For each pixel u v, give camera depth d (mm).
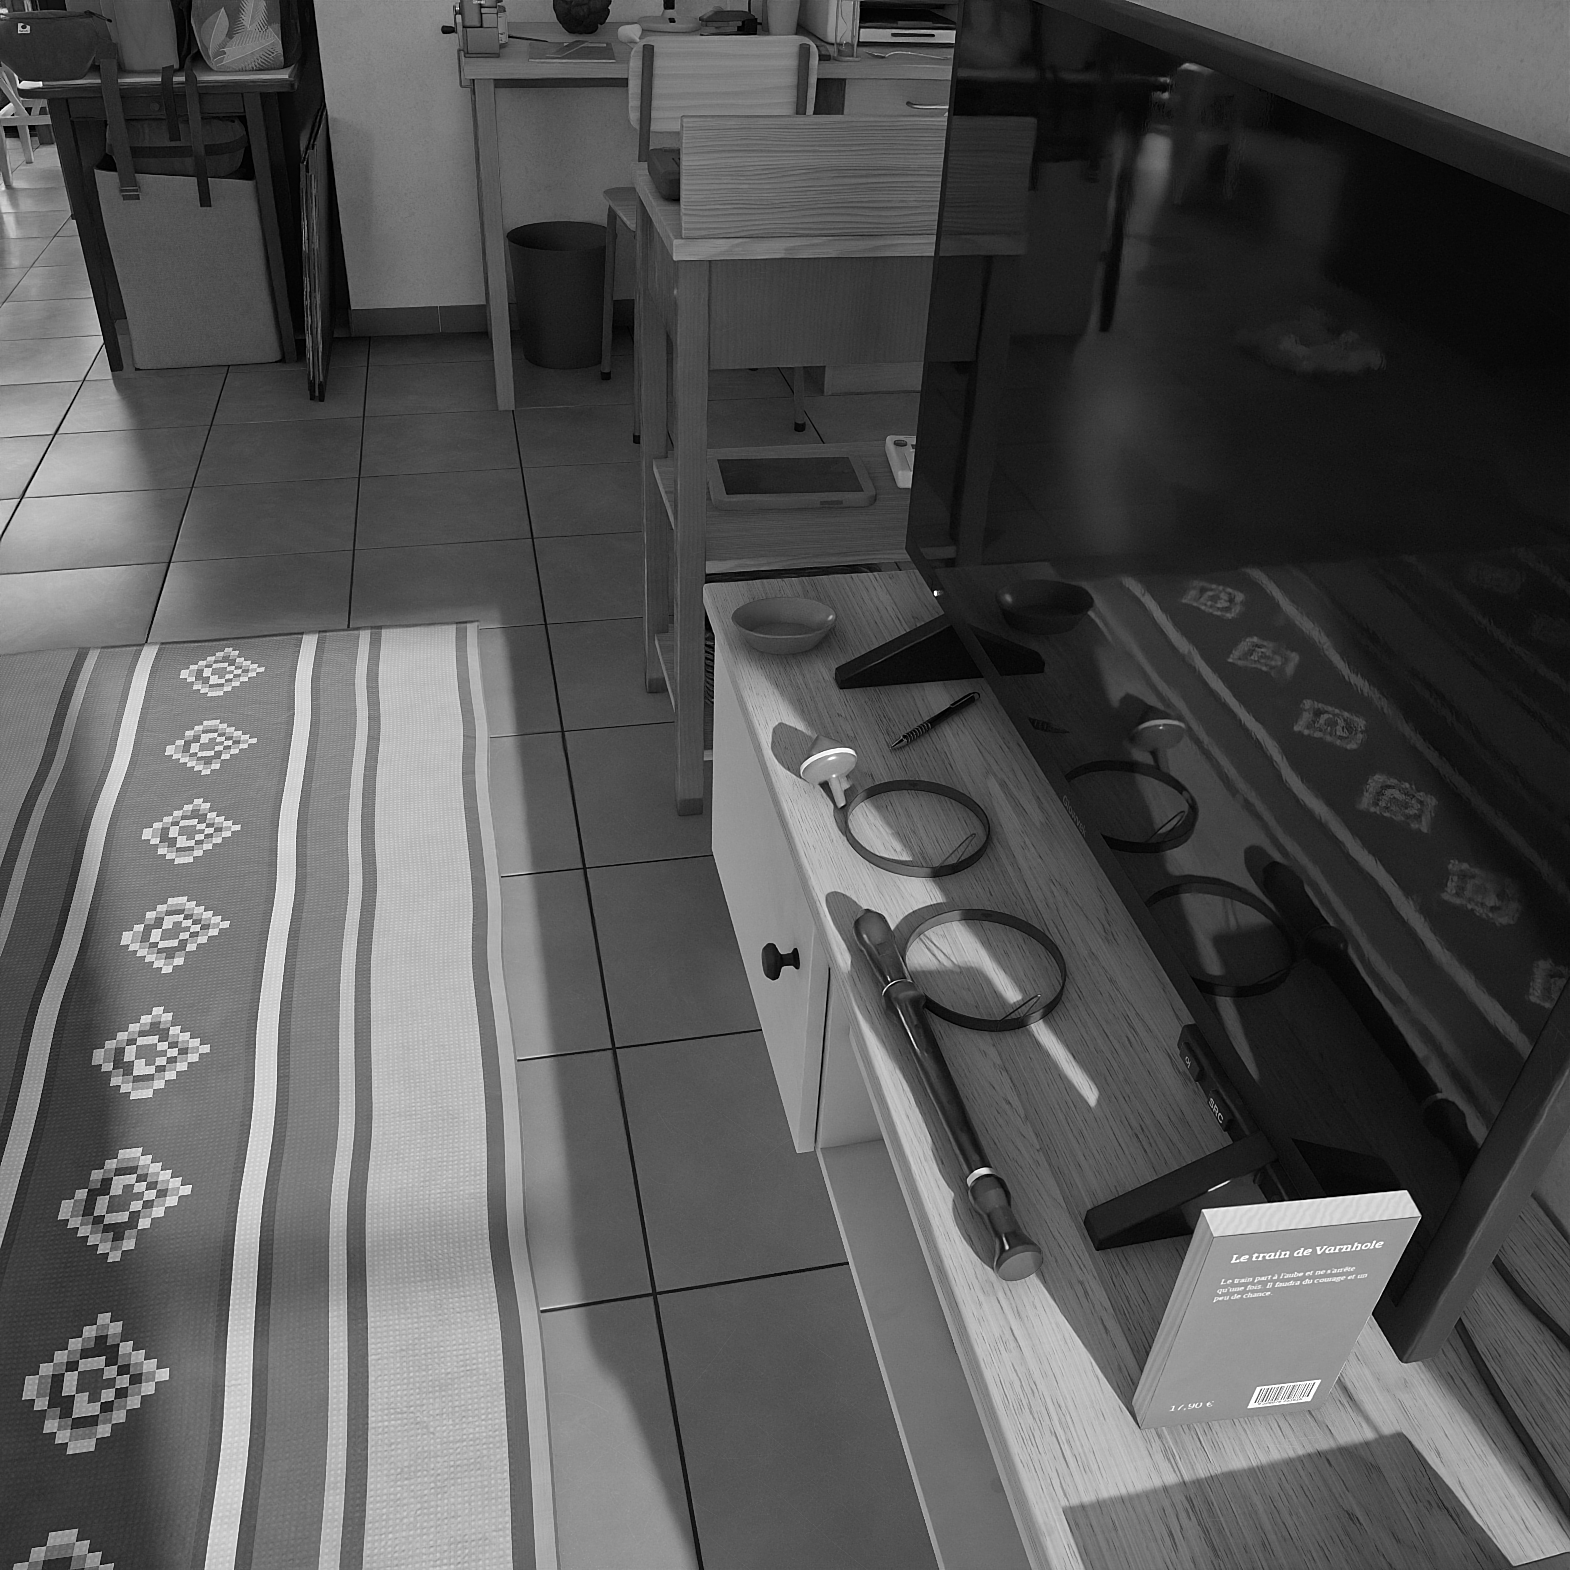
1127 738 1007
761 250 1546
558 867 1898
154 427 3064
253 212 3193
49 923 1761
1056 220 1038
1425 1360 813
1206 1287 694
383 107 3279
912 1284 1249
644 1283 1385
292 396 3232
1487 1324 834
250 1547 1152
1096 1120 956
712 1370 1311
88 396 3201
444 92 3288
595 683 2275
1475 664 637
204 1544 1152
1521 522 598
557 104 3357
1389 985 724
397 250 3478
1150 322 911
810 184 1515
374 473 2900
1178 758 933
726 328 1607
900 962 1039
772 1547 1178
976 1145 904
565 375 3396
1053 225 1044
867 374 3354
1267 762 824
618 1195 1470
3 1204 1417
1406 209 650
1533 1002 618
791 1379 1307
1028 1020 1022
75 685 2205
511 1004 1688
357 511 2756
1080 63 970
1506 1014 637
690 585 1783
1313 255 727
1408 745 691
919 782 1251
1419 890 693
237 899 1814
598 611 2465
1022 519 1163
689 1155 1516
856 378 3354
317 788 2013
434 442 3040
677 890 1870
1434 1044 691
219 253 3226
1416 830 691
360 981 1703
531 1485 1207
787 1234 1439
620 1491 1213
